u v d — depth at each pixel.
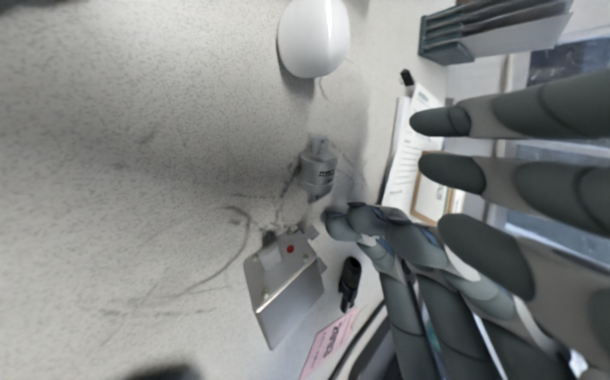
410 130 0.220
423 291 0.106
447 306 0.095
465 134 0.072
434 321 0.097
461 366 0.083
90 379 0.067
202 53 0.081
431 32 0.223
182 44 0.076
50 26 0.055
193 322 0.089
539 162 0.056
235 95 0.092
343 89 0.146
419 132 0.089
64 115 0.058
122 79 0.066
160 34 0.071
